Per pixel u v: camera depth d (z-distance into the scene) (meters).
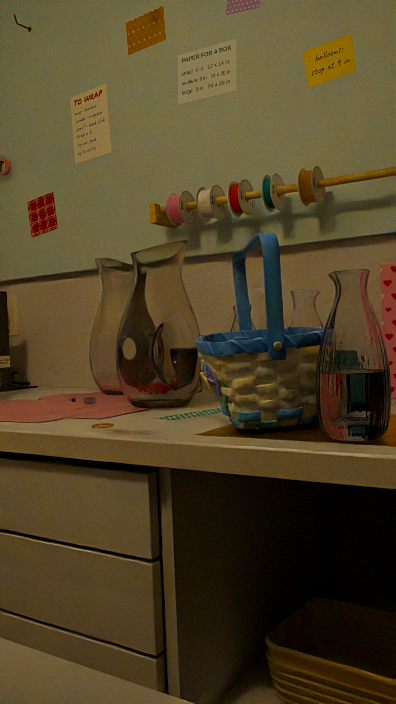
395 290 1.002
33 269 1.624
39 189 1.598
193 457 0.665
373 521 1.169
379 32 1.118
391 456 0.554
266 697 0.816
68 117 1.532
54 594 0.811
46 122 1.573
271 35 1.231
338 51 1.160
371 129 1.135
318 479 0.590
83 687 0.194
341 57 1.157
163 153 1.385
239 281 0.867
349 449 0.592
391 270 1.004
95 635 0.775
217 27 1.295
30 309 1.666
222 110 1.300
